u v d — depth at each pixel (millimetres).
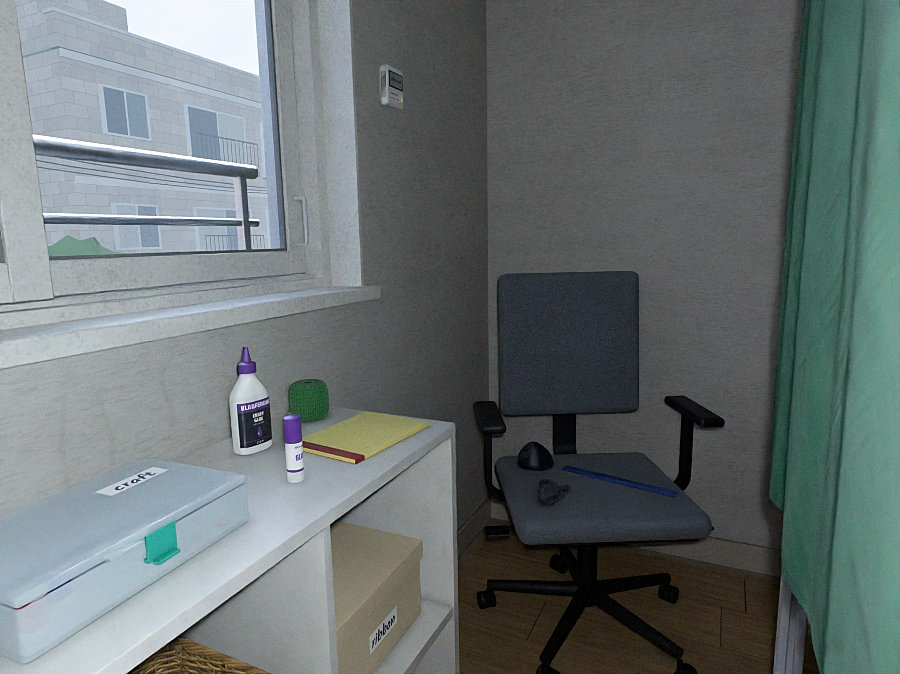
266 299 1131
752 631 1613
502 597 1790
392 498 1154
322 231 1403
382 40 1432
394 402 1581
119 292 1006
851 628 311
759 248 1751
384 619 984
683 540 1391
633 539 1359
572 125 1936
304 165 1387
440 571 1130
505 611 1722
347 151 1365
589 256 1978
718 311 1827
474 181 1992
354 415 1144
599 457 1731
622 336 1742
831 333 464
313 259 1419
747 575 1877
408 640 1038
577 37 1886
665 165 1829
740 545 1897
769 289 1756
